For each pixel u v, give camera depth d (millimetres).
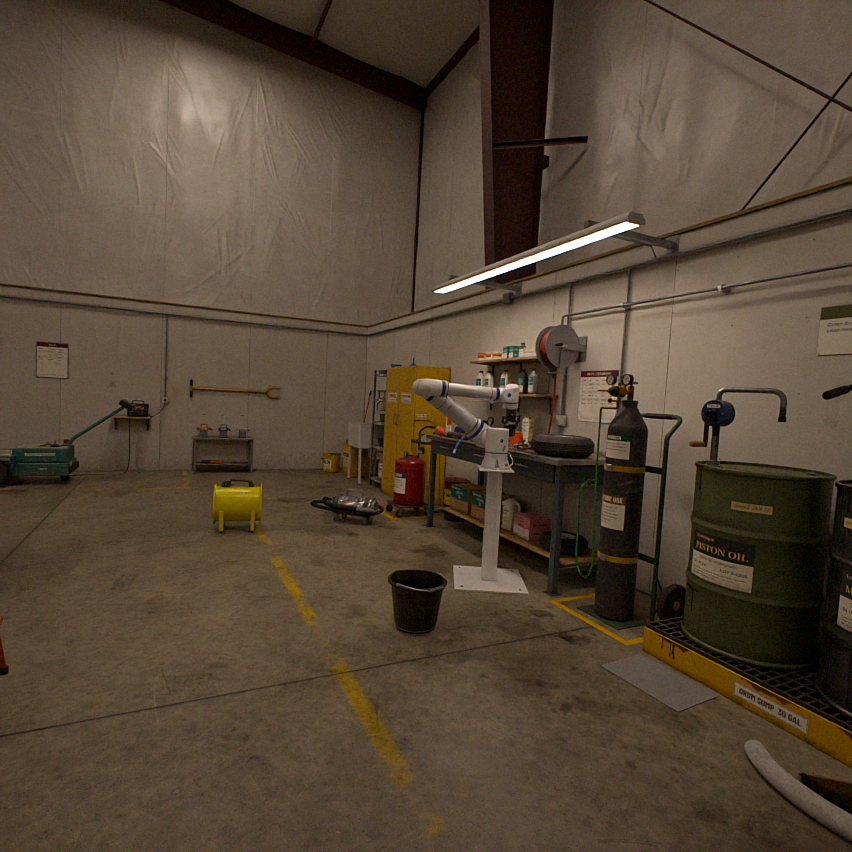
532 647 2733
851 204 2554
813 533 2297
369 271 8881
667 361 3488
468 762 1835
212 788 1653
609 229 2996
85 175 7079
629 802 1689
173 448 7753
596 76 5307
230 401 8045
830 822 1603
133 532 4447
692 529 2649
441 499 6308
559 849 1495
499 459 3600
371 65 8409
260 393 8228
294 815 1565
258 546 4241
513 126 5711
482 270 4172
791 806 1710
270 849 1444
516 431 4329
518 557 4326
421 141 9052
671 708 2236
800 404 2742
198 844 1448
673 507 3423
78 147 7012
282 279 8289
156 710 2033
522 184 5821
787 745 2028
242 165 7905
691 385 3323
